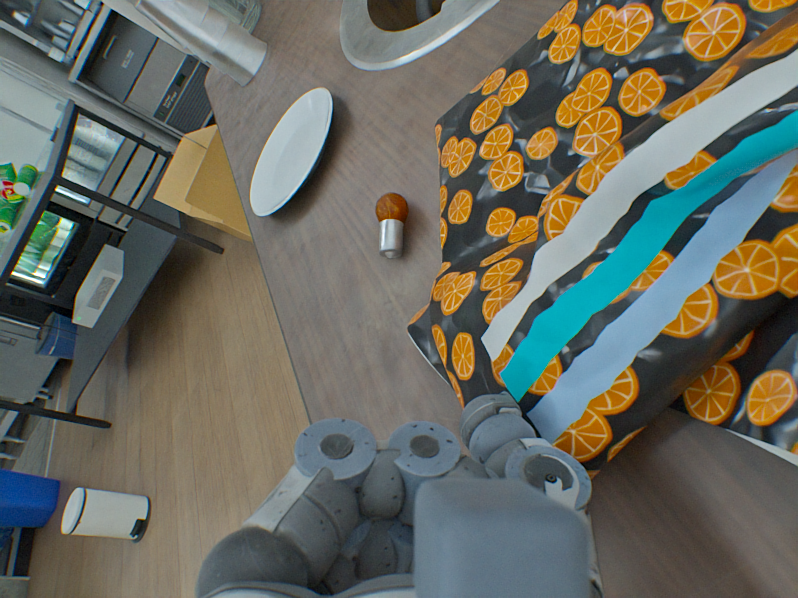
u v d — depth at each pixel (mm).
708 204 183
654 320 183
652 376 183
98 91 3339
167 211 2958
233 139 758
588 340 191
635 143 177
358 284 395
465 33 411
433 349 277
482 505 65
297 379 411
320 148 488
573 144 280
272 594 115
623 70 265
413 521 159
